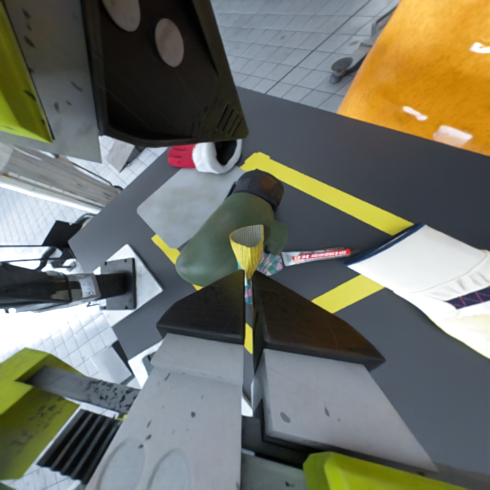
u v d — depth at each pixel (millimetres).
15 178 871
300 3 1298
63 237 1072
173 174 391
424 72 272
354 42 1072
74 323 1555
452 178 207
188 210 349
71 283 255
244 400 236
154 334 324
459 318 166
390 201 226
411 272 185
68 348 1518
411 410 182
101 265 396
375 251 201
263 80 1286
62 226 1032
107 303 364
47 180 965
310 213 261
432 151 219
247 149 328
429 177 215
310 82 1133
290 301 52
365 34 1056
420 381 184
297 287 247
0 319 2095
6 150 796
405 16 268
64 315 1633
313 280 241
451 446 168
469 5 215
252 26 1446
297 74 1184
